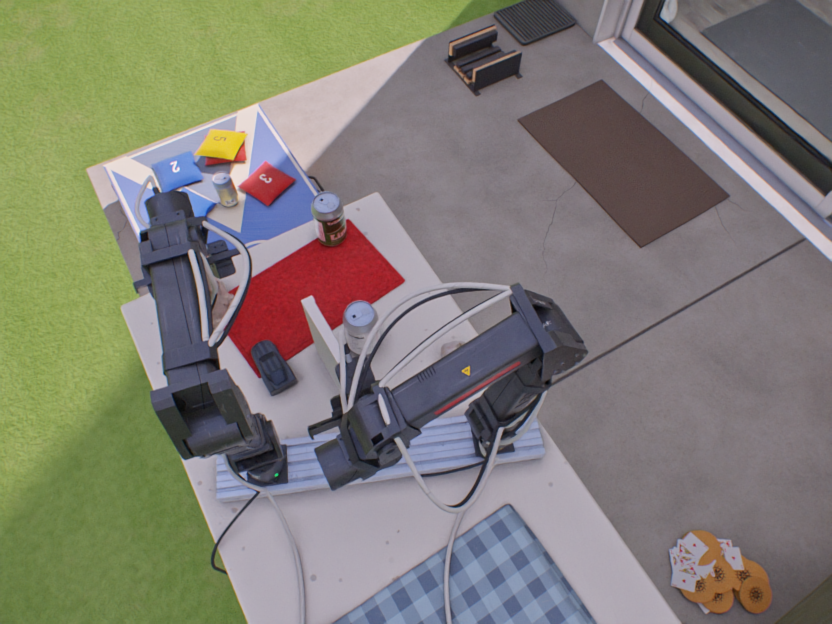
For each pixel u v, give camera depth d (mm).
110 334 2159
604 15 2660
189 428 720
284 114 2569
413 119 2558
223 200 2106
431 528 1074
